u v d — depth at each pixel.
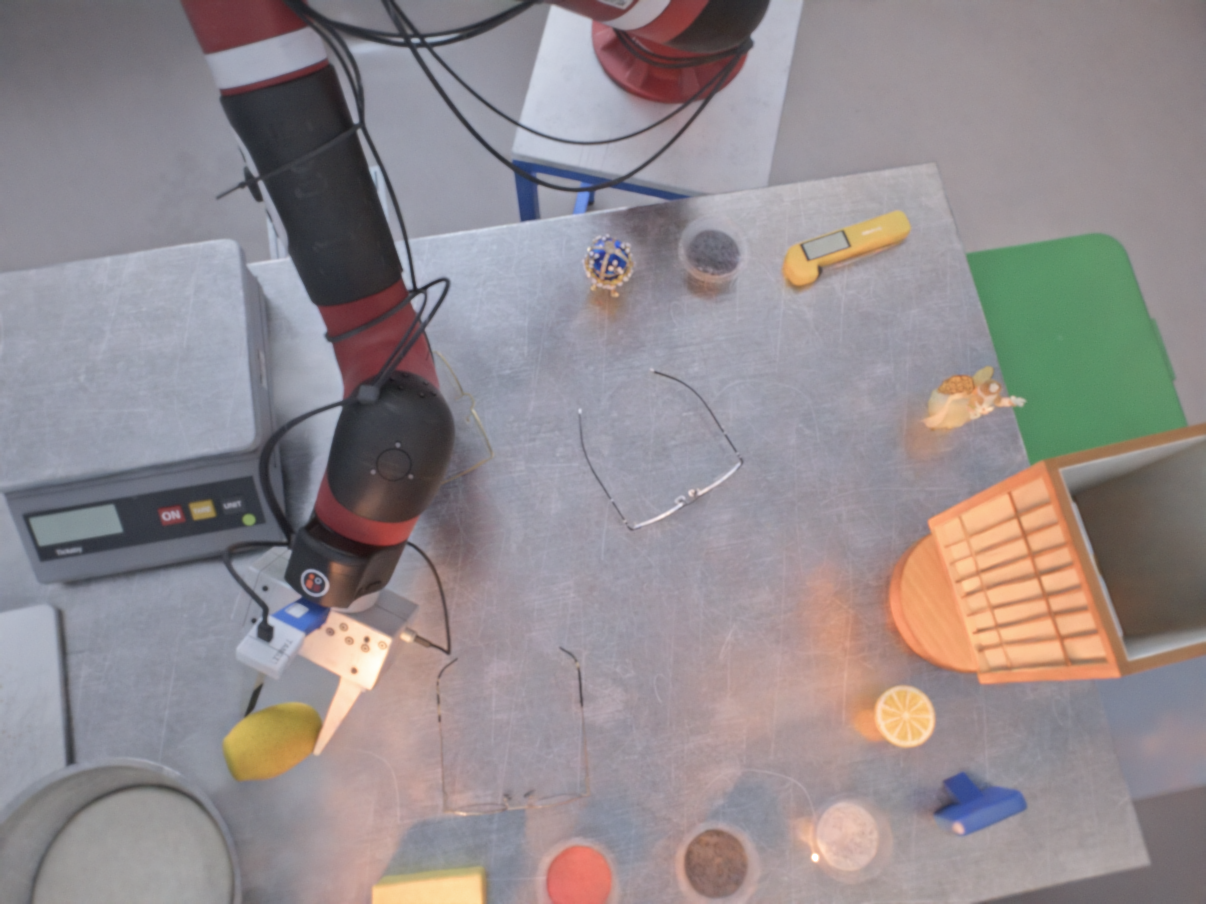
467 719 0.945
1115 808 0.945
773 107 1.213
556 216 2.090
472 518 0.999
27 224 2.039
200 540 0.943
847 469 1.028
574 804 0.928
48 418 0.898
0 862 0.828
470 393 1.035
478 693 0.952
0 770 0.906
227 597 0.968
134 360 0.916
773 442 1.033
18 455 0.887
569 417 1.032
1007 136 2.186
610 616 0.977
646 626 0.976
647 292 1.074
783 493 1.018
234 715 0.938
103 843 0.867
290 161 0.738
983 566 0.776
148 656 0.950
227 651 0.954
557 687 0.957
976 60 2.238
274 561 0.811
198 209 2.063
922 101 2.202
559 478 1.013
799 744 0.951
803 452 1.031
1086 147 2.186
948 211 1.115
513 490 1.008
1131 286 1.409
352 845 0.911
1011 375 1.364
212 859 0.868
